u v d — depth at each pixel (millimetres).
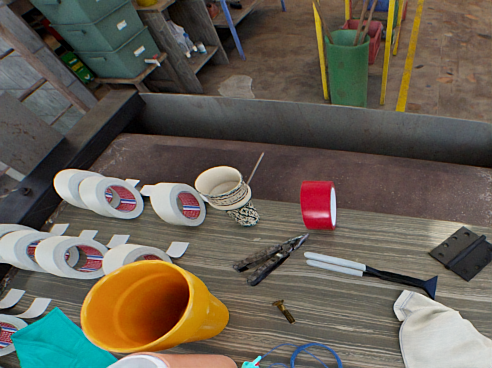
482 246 429
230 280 401
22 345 335
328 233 440
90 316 250
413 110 1888
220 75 2049
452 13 2665
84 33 1201
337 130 602
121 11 1267
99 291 261
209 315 302
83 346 353
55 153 466
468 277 405
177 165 500
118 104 529
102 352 350
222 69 2088
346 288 400
